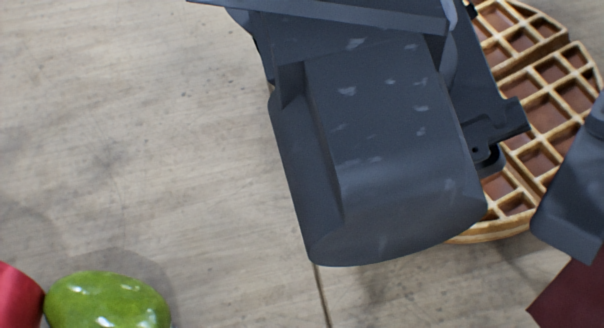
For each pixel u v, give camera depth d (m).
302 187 0.285
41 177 0.566
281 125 0.295
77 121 0.587
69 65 0.613
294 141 0.288
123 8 0.637
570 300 0.361
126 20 0.631
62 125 0.587
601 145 0.307
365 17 0.263
